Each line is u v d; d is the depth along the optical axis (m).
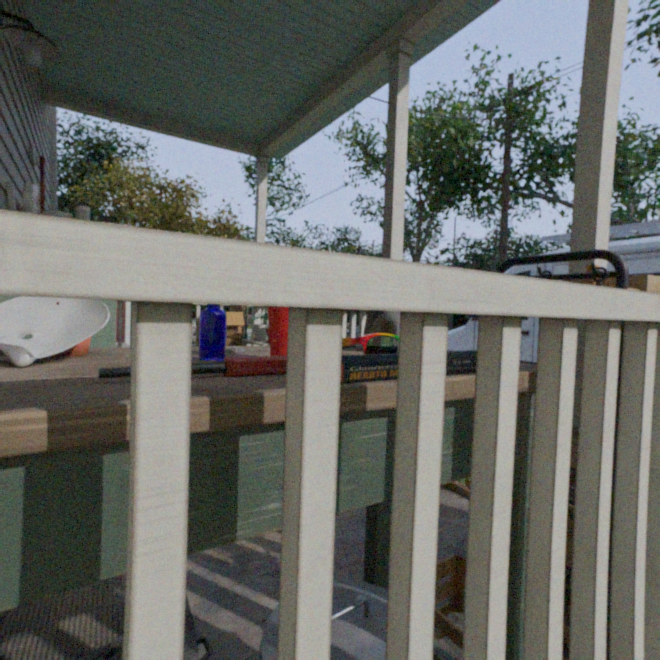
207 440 0.375
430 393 0.374
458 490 1.965
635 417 0.623
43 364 0.490
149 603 0.253
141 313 0.242
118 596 1.187
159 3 2.325
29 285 0.198
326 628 0.325
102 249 0.214
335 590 0.833
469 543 0.459
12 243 0.194
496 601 0.444
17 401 0.312
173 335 0.253
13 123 2.037
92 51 2.797
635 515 0.623
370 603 0.798
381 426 0.484
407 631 0.377
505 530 0.447
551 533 0.498
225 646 1.034
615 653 0.649
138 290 0.224
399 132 2.407
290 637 0.318
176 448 0.257
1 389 0.351
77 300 0.565
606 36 1.437
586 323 0.573
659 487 0.695
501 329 0.428
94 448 0.327
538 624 0.512
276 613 0.777
